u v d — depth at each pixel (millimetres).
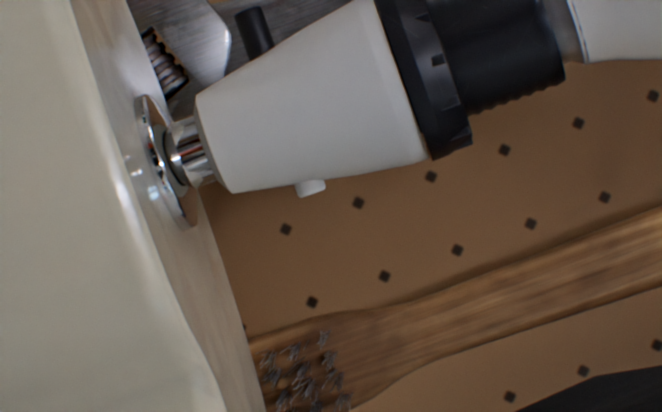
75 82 373
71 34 375
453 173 571
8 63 374
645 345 570
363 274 574
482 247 571
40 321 376
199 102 416
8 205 373
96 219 373
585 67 567
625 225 527
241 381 431
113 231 373
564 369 572
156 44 528
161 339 380
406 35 401
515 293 528
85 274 374
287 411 529
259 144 409
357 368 531
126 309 375
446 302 529
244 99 410
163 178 408
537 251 571
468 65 406
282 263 575
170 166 411
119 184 373
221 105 412
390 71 401
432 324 529
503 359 573
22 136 373
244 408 420
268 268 575
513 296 528
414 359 530
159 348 381
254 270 575
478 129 570
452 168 571
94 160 372
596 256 526
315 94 404
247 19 419
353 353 531
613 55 413
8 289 375
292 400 533
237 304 576
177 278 391
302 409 533
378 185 572
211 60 525
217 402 391
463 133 410
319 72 405
